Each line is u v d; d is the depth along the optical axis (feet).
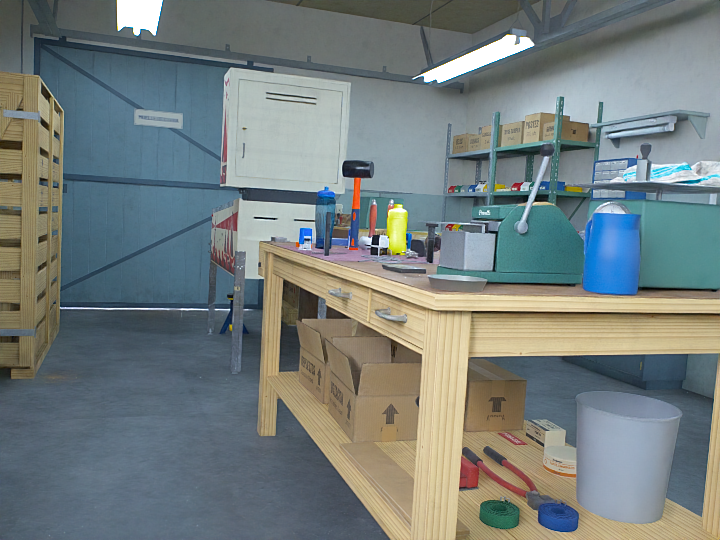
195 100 20.479
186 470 8.279
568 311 4.485
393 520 5.258
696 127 13.791
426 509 4.376
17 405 10.463
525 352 4.581
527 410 11.847
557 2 18.844
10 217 11.643
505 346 4.526
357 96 22.352
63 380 12.043
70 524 6.747
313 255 6.943
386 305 5.273
